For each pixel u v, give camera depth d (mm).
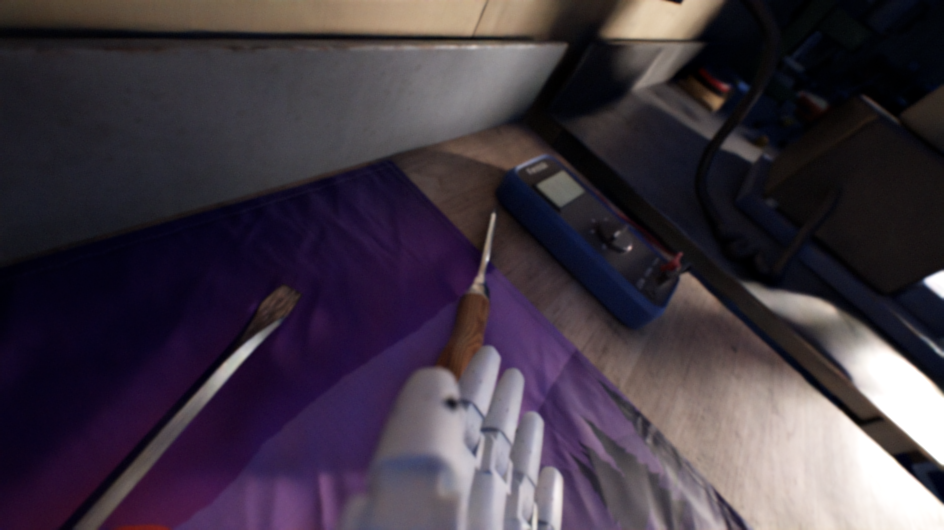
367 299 246
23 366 159
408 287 265
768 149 1061
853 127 556
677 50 846
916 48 6612
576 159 602
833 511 316
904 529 342
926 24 6449
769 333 541
